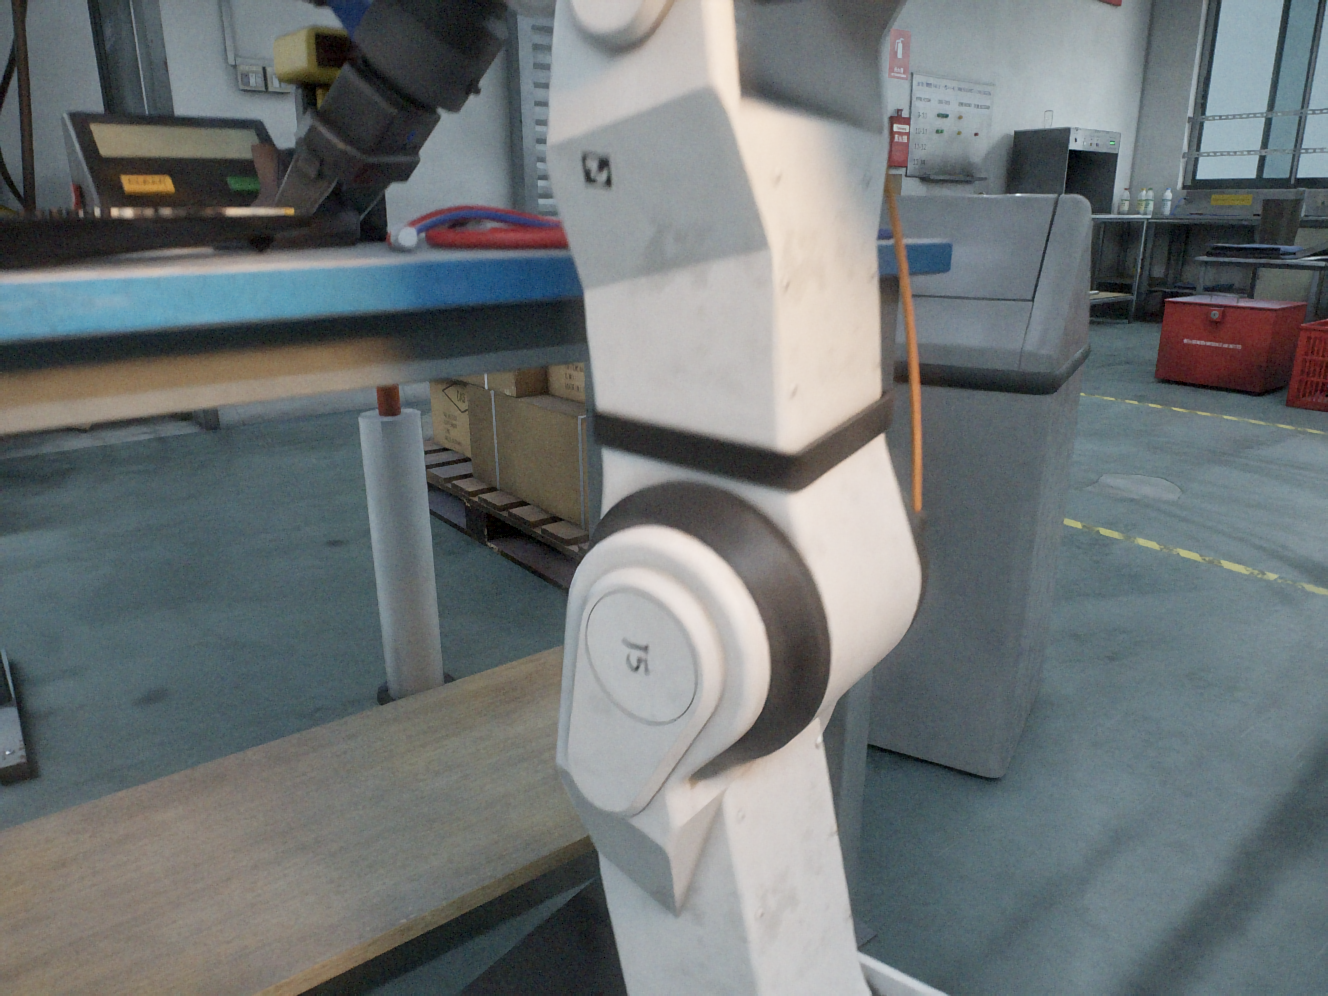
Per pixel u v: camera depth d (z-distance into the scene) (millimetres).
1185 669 1708
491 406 2317
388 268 521
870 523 453
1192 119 7271
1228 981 1009
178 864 879
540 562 2197
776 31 480
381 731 1108
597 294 443
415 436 1469
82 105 5222
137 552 2317
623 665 423
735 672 395
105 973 749
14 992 729
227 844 908
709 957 512
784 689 407
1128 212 7712
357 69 642
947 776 1390
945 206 1327
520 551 2268
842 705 970
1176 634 1850
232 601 2024
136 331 451
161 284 451
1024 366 1181
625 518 441
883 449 477
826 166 414
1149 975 1020
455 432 2719
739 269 392
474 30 619
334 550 2329
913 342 506
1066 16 6551
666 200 390
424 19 608
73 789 1358
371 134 642
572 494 2084
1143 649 1787
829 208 418
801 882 527
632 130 376
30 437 3524
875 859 1212
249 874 866
